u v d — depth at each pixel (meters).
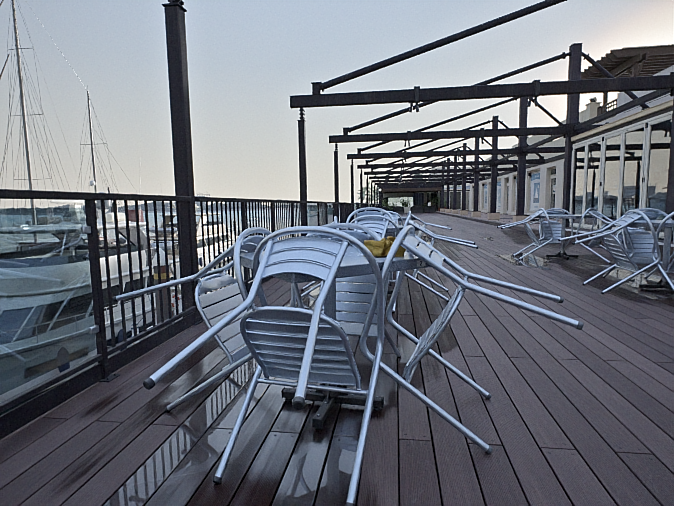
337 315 2.439
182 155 3.347
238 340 2.024
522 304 1.575
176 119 3.321
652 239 4.965
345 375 1.611
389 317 2.187
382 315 1.673
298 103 7.629
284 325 1.463
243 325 1.495
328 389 1.632
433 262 1.702
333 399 1.989
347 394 2.011
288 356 1.591
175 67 3.275
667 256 4.452
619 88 6.881
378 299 1.639
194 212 3.479
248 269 4.754
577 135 10.705
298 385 1.016
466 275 1.918
